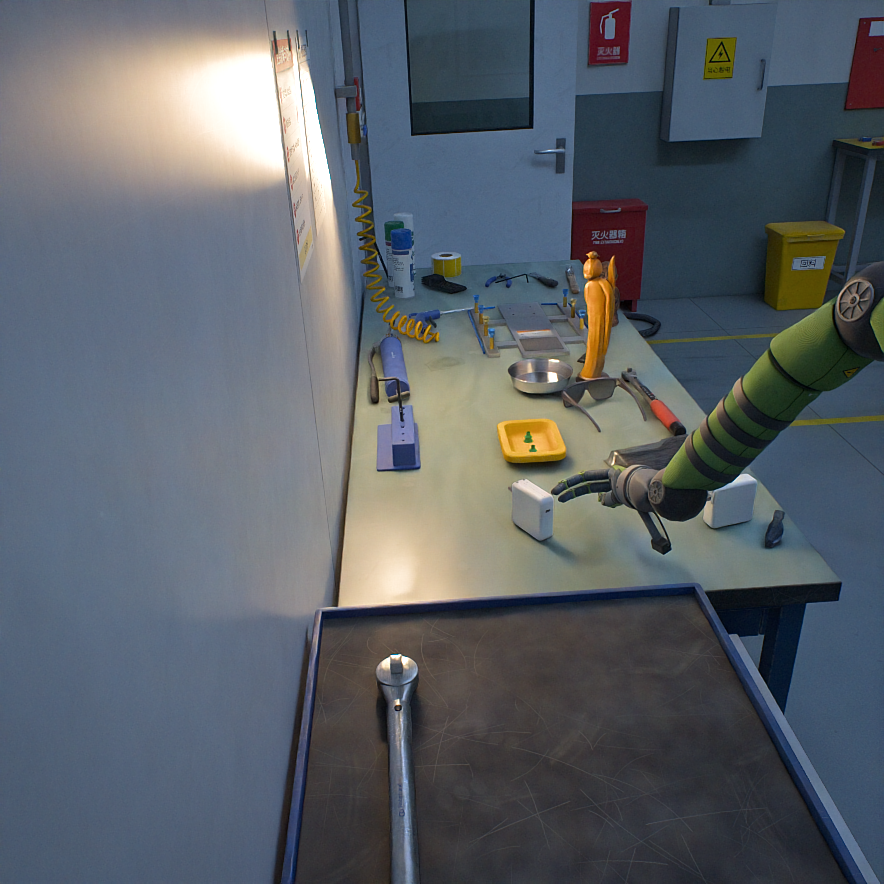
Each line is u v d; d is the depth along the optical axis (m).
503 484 1.516
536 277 2.703
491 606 0.979
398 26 3.624
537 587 1.237
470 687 0.861
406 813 0.695
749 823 0.704
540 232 4.130
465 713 0.829
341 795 0.746
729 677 0.860
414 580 1.264
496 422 1.751
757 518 1.382
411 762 0.750
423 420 1.774
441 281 2.669
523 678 0.870
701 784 0.742
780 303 4.823
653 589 0.982
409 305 2.506
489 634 0.935
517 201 4.044
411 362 2.082
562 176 4.021
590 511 1.421
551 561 1.295
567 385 1.913
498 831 0.707
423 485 1.524
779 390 0.943
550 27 3.716
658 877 0.663
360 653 0.915
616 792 0.738
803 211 4.925
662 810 0.719
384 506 1.463
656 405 1.733
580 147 4.683
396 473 1.569
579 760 0.771
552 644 0.916
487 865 0.679
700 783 0.743
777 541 1.305
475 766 0.770
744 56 4.363
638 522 1.385
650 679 0.861
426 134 3.843
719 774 0.751
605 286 1.798
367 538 1.373
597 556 1.302
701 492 1.099
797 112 4.667
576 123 4.623
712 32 4.302
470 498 1.476
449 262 2.737
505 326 2.300
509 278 2.661
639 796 0.733
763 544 1.314
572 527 1.379
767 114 4.662
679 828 0.703
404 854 0.660
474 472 1.560
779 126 4.696
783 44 4.503
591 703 0.835
